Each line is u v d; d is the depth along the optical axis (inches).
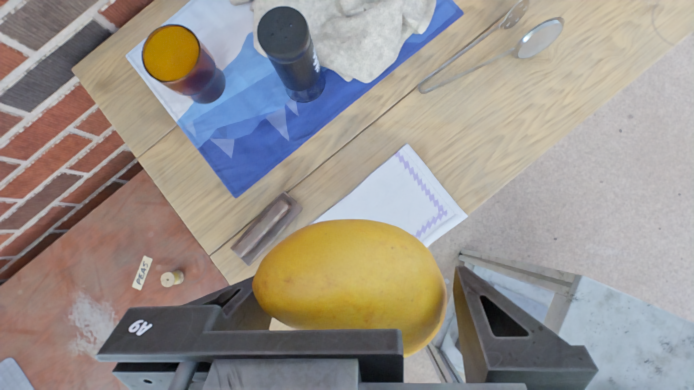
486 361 3.97
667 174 44.98
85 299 29.06
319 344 3.35
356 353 3.23
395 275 4.53
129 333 3.72
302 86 17.10
